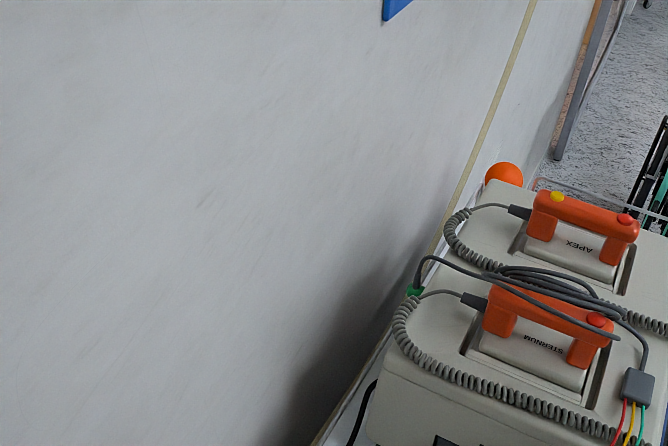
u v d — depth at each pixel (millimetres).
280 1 434
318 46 509
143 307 416
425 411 613
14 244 298
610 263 688
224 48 395
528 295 577
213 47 385
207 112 404
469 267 687
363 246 818
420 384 593
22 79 270
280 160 520
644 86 3533
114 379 414
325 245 688
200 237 450
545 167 2888
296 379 763
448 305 644
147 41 331
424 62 775
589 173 2878
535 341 606
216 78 399
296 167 552
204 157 419
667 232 2059
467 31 907
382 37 624
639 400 555
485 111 1240
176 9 343
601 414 555
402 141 809
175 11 342
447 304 645
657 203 2078
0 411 328
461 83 983
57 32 278
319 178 607
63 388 369
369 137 693
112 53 312
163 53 346
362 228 787
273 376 687
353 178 693
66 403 377
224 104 418
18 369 330
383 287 994
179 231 423
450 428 610
